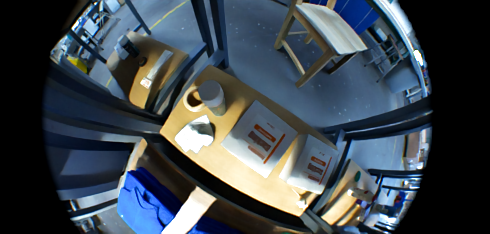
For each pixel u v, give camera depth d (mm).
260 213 604
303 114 737
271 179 454
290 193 438
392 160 605
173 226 388
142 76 552
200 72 570
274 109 515
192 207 422
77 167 151
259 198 436
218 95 311
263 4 996
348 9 528
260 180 454
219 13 366
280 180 453
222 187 644
